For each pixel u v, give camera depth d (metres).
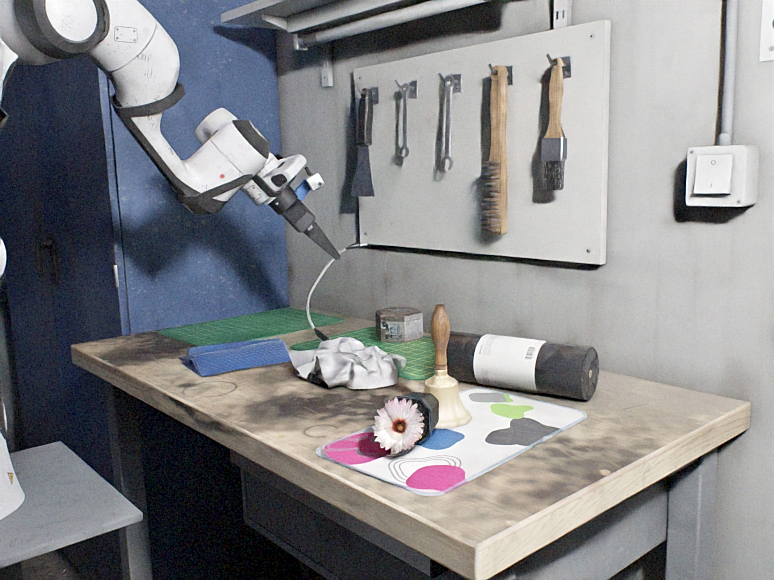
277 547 1.988
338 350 1.199
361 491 0.792
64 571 2.291
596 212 1.167
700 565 1.064
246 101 1.783
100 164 1.609
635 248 1.145
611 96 1.142
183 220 1.708
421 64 1.420
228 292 1.806
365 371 1.139
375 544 0.869
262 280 1.867
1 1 0.889
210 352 1.293
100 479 1.015
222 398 1.125
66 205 1.821
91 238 1.714
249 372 1.267
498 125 1.253
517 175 1.278
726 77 0.990
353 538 0.956
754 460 1.046
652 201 1.113
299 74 1.765
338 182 1.703
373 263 1.643
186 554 1.807
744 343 1.035
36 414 2.311
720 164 0.984
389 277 1.607
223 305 1.801
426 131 1.434
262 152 1.240
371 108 1.513
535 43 1.213
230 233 1.793
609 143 1.156
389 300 1.617
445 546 0.698
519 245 1.295
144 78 1.062
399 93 1.478
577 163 1.182
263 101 1.814
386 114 1.516
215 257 1.773
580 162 1.178
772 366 1.010
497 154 1.262
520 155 1.267
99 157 1.608
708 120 1.033
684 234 1.081
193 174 1.217
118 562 1.876
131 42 1.023
